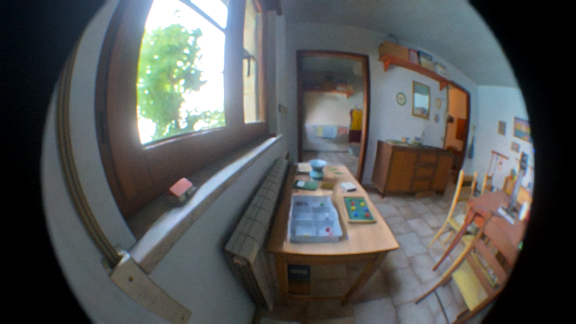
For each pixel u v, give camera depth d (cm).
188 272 22.9
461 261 25.6
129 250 10.3
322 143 461.9
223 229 41.6
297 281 74.6
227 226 44.3
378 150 191.2
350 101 399.7
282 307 68.4
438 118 155.1
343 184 82.7
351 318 54.3
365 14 97.6
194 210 23.3
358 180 221.1
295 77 178.9
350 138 424.7
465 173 172.6
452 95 203.8
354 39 142.5
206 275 29.1
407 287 61.2
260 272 41.5
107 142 11.3
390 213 154.0
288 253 42.3
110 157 12.6
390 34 115.4
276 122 129.3
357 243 42.9
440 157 141.4
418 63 121.7
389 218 145.5
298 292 67.0
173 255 20.0
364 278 48.7
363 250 39.6
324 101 412.4
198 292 23.9
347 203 66.1
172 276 18.0
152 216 18.7
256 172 75.6
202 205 25.9
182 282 20.1
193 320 17.8
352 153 451.9
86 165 5.3
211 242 34.3
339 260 45.6
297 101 190.8
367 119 185.2
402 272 75.9
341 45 150.4
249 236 42.2
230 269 42.7
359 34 137.1
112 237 8.2
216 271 34.1
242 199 57.7
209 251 32.7
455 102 199.4
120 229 10.0
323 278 89.4
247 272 42.7
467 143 149.0
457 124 210.6
